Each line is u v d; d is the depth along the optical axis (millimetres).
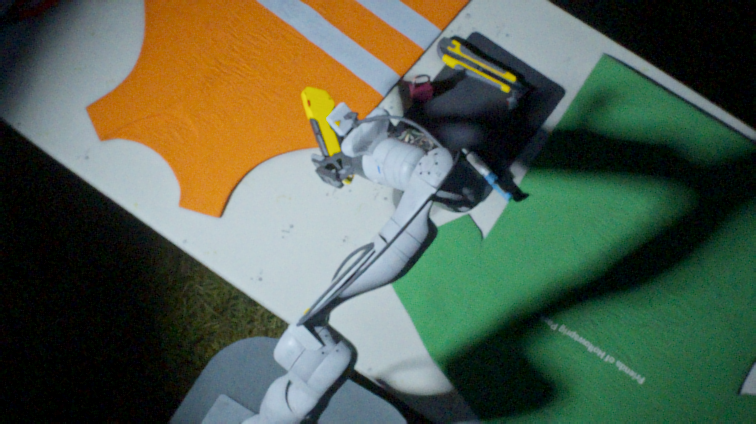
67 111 2334
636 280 2221
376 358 2179
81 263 3000
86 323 2934
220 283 2998
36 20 2399
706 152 2303
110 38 2385
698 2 3236
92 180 2288
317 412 2006
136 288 2993
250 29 2381
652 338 2185
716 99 3141
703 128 2319
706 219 2254
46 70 2363
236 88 2340
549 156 2301
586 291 2214
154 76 2348
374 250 1881
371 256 1880
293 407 1999
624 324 2194
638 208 2266
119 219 3042
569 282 2220
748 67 3186
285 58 2360
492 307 2204
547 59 2370
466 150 2294
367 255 1885
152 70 2352
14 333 2953
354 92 2336
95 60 2369
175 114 2318
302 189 2282
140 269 2986
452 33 2388
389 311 2207
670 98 2338
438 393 2158
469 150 2295
